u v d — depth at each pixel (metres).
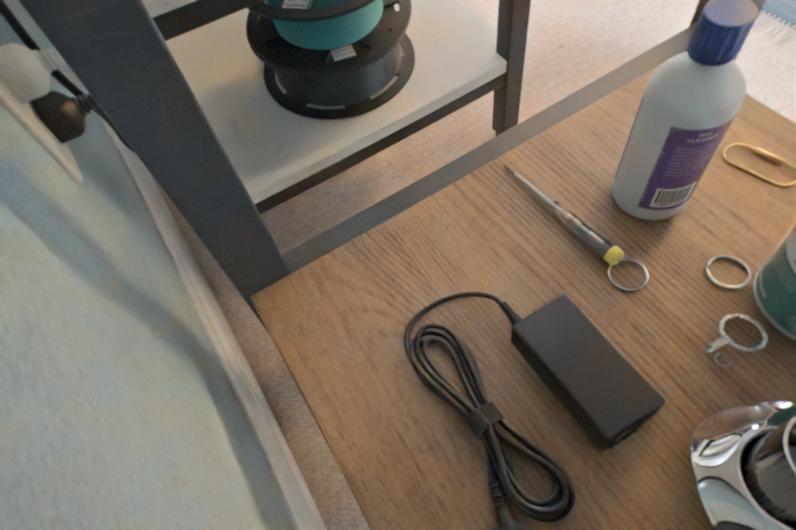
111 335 0.318
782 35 0.891
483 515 0.372
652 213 0.470
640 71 0.604
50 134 0.433
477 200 0.510
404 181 0.813
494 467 0.380
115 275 0.396
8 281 0.240
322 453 0.616
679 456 0.381
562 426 0.397
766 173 0.496
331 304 0.466
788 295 0.397
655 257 0.462
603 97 0.564
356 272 0.481
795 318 0.401
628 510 0.367
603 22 0.952
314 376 0.433
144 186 0.756
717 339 0.415
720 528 0.349
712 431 0.373
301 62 0.643
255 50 0.664
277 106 0.712
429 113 0.707
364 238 0.499
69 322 0.273
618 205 0.489
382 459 0.396
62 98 0.436
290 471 0.557
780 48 0.877
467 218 0.501
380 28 0.663
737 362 0.411
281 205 0.809
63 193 0.396
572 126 0.547
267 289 0.480
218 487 0.350
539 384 0.414
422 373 0.418
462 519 0.372
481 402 0.405
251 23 0.688
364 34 0.656
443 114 0.722
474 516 0.372
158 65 0.304
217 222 0.401
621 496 0.371
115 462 0.237
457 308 0.453
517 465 0.386
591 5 0.978
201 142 0.349
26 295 0.248
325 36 0.638
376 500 0.382
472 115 0.871
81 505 0.197
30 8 0.260
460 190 0.518
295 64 0.642
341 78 0.665
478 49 0.735
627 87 0.567
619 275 0.456
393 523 0.374
